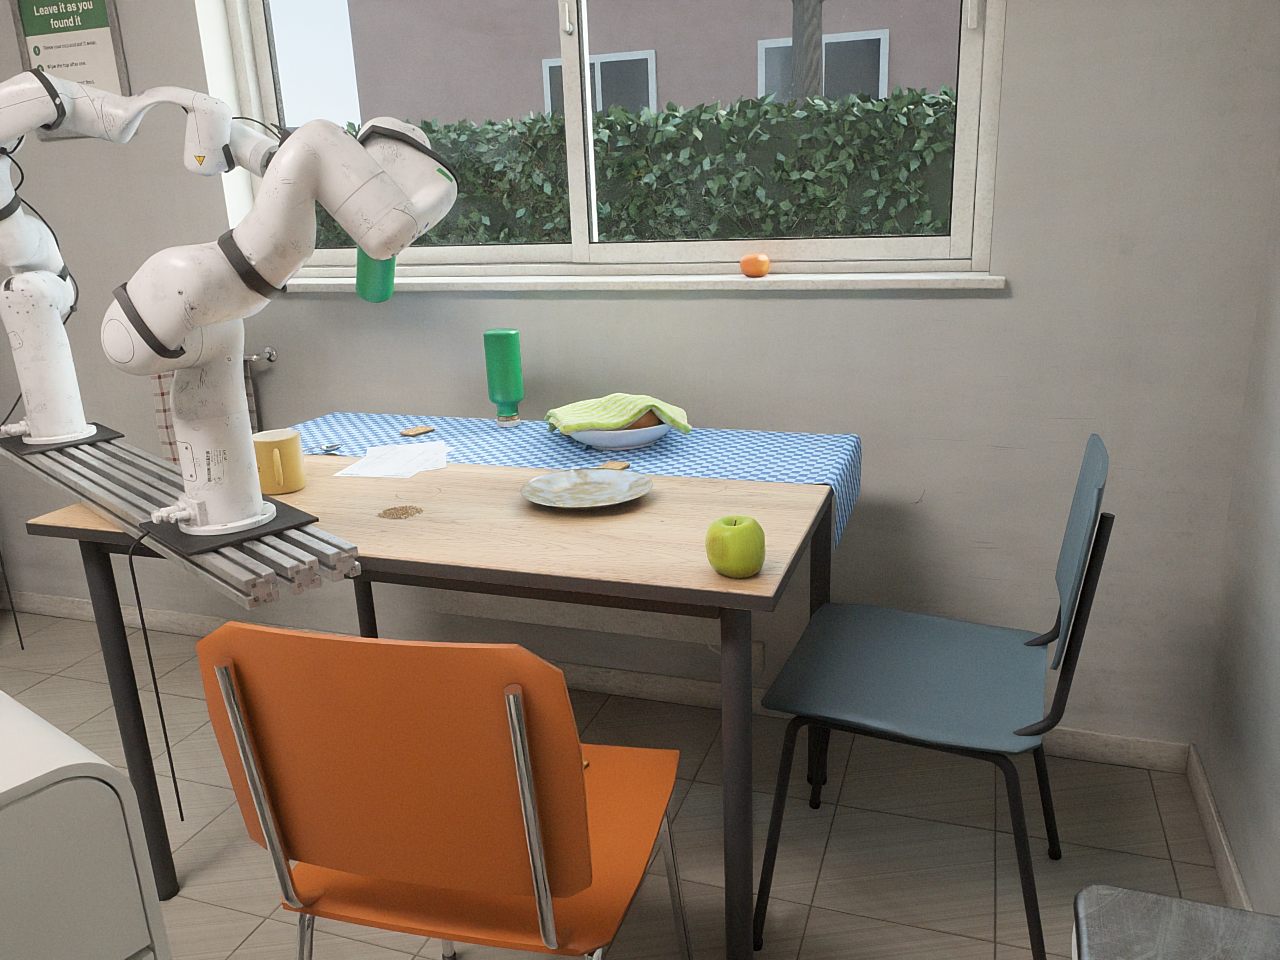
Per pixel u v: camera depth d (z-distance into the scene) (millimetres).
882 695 1501
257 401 2558
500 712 896
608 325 2175
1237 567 1778
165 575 2849
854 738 2208
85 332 2685
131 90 2413
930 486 2041
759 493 1538
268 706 964
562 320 2208
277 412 2546
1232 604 1796
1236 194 1718
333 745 960
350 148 1143
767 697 1504
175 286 1115
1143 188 1762
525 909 1085
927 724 1419
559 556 1303
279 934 1679
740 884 1341
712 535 1199
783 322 2045
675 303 2110
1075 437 1920
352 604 2647
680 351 2137
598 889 1109
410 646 885
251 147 1842
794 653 1658
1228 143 1701
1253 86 1666
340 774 974
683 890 1747
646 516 1450
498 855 972
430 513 1502
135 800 643
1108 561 1966
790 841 1867
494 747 915
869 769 2087
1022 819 1380
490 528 1424
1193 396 1831
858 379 2027
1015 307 1889
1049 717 1357
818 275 2039
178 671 2650
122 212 2528
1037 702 1463
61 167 2551
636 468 1700
